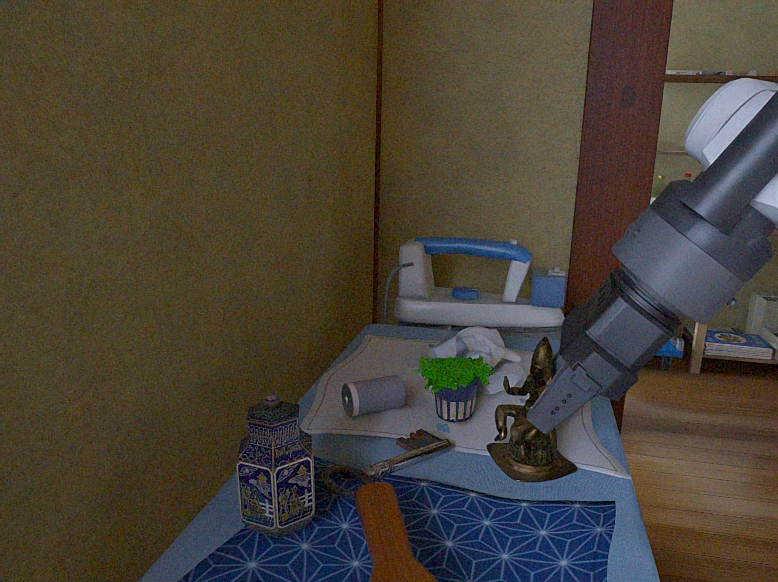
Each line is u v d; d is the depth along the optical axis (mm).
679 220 419
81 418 421
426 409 642
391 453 556
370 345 834
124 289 457
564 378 465
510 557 418
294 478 418
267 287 717
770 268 3076
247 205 649
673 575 1517
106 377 445
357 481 508
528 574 403
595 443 579
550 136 1087
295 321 815
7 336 354
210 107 558
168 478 537
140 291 477
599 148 1065
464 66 1092
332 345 986
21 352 365
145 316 486
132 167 455
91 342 426
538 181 1110
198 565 403
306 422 610
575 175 1093
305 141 799
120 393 462
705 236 408
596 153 1068
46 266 379
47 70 367
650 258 428
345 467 516
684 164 3057
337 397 667
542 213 1121
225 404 634
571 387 465
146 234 479
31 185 362
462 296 979
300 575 396
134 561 495
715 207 383
